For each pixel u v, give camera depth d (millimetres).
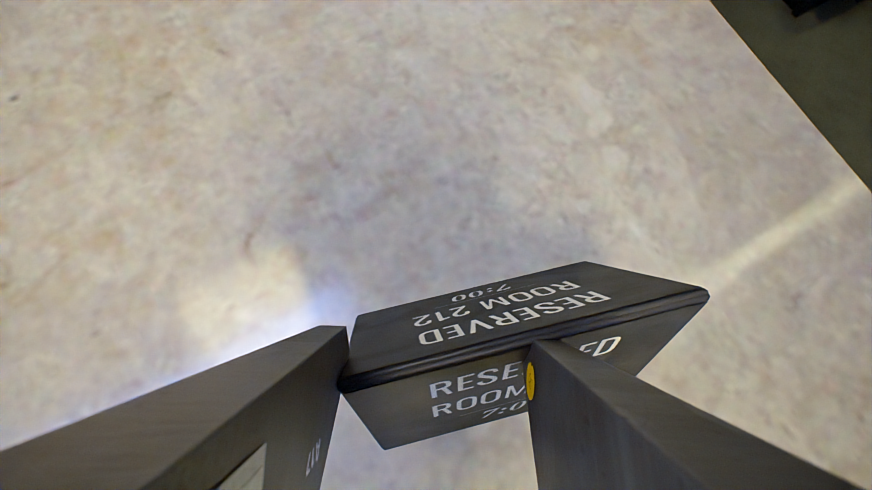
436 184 178
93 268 164
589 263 162
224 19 194
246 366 67
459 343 104
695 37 201
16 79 183
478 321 119
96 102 182
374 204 174
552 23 200
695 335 165
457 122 185
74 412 151
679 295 106
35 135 177
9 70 184
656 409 57
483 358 101
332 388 95
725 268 173
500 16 200
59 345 156
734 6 1115
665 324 112
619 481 53
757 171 184
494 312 124
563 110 189
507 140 184
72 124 179
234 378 60
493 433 154
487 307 131
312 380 78
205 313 161
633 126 188
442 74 191
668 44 199
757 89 195
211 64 188
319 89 187
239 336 159
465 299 148
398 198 175
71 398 152
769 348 165
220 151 178
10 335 157
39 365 154
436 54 194
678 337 165
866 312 170
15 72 184
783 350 165
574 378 71
